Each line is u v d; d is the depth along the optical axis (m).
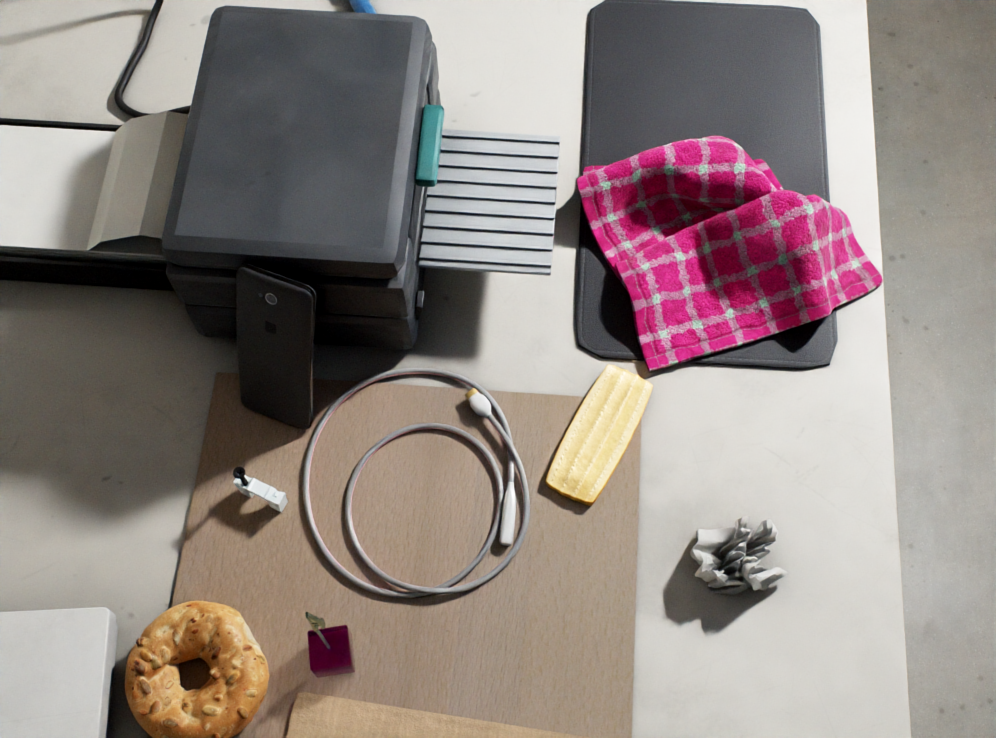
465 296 0.868
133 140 0.861
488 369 0.845
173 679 0.739
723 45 0.957
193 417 0.831
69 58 0.958
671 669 0.759
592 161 0.912
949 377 1.825
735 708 0.749
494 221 0.831
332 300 0.778
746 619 0.772
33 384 0.842
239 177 0.759
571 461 0.804
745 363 0.843
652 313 0.846
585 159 0.913
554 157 0.852
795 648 0.764
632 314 0.859
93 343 0.855
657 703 0.750
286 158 0.765
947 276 1.897
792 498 0.805
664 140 0.920
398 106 0.781
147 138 0.856
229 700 0.723
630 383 0.826
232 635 0.738
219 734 0.719
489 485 0.806
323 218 0.747
